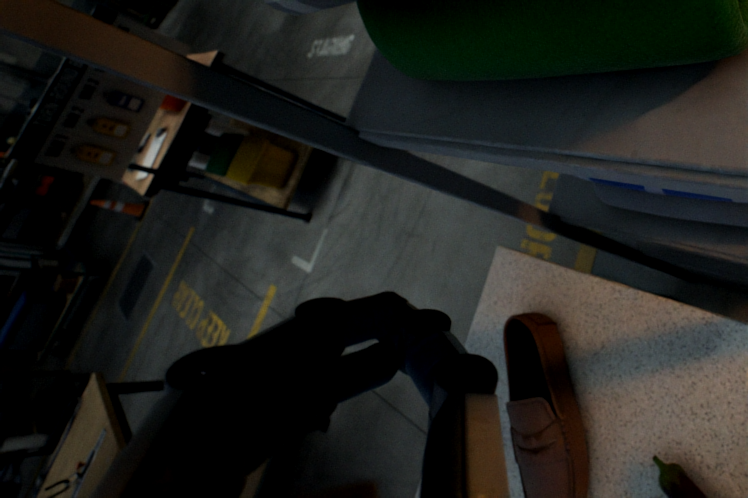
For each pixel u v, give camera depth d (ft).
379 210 8.195
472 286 6.266
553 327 1.988
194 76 1.026
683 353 1.712
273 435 0.387
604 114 0.835
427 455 0.358
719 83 0.724
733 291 4.344
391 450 6.052
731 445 1.523
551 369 1.828
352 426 6.633
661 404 1.692
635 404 1.745
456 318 6.225
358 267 7.944
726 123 0.693
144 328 12.726
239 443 0.355
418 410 6.031
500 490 0.326
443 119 1.119
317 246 8.975
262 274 9.873
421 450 5.771
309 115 1.248
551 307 2.111
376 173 8.691
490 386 0.431
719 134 0.693
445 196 7.279
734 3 0.570
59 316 15.974
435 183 1.650
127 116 6.816
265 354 0.367
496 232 6.368
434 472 0.334
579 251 5.481
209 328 10.408
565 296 2.089
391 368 0.510
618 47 0.687
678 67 0.779
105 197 21.607
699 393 1.633
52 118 6.190
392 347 0.516
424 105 1.190
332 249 8.627
